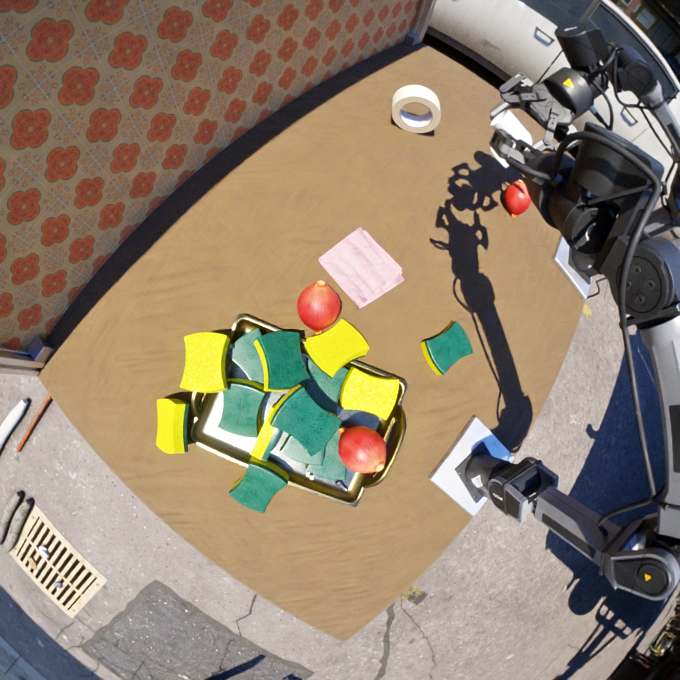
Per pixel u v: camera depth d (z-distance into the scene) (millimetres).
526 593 1156
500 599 1164
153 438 514
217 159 588
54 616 1159
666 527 87
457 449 492
